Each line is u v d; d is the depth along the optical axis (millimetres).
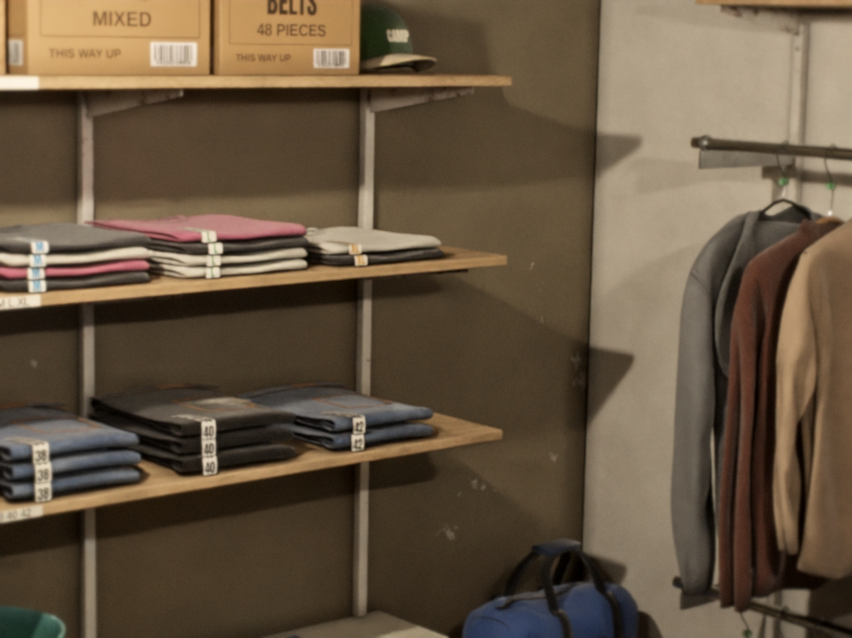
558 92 4217
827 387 3322
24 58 3006
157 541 3680
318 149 3810
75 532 3559
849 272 3346
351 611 4021
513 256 4193
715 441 3491
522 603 3999
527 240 4214
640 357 4260
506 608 3993
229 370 3738
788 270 3382
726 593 3443
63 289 3069
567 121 4246
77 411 3528
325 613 3976
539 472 4331
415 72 3730
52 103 3413
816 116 3834
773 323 3358
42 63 3012
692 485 3468
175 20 3161
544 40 4170
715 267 3439
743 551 3402
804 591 3957
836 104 3794
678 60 4102
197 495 3727
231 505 3784
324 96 3803
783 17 3784
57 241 3108
